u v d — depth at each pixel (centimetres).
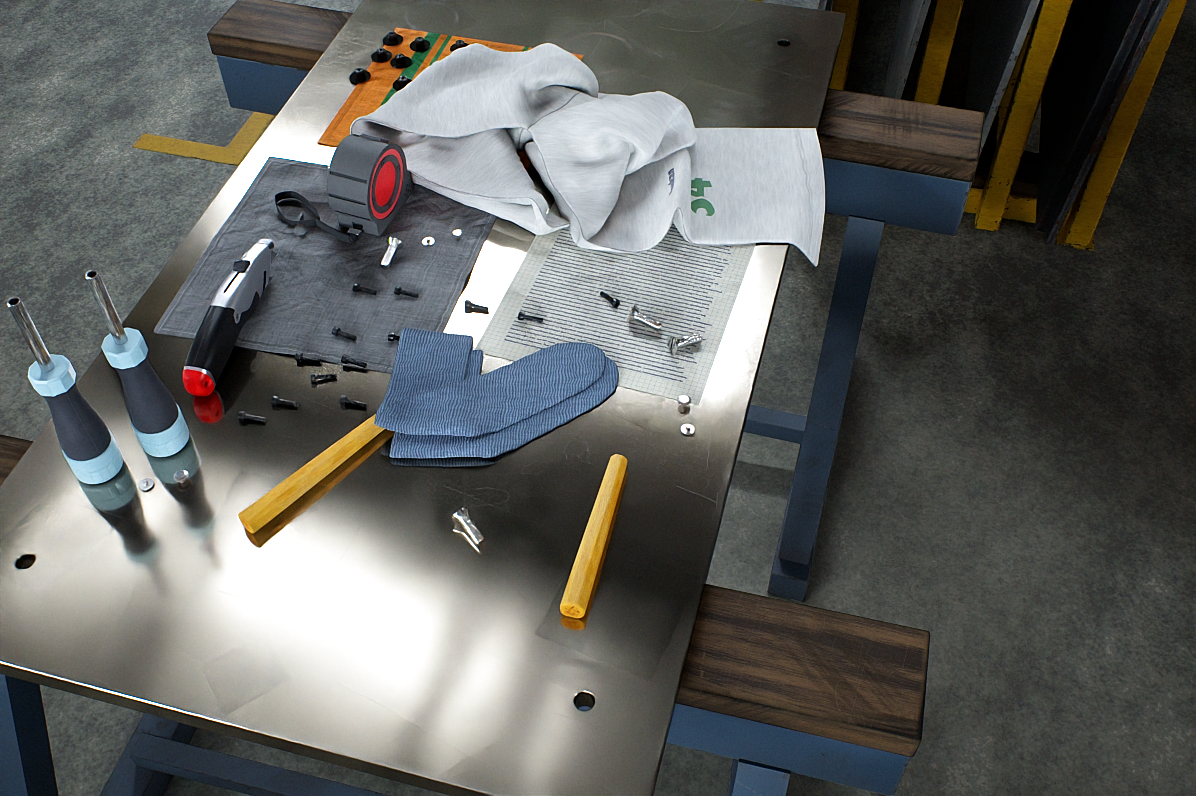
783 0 266.0
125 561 93.5
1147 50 181.4
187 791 147.8
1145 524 172.6
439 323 110.2
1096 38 190.7
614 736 83.5
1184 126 234.4
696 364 106.5
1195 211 217.7
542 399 103.3
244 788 140.6
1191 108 238.2
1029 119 195.2
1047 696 155.0
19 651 88.4
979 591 165.5
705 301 111.7
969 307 202.0
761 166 124.2
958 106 239.4
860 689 88.1
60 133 236.5
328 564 93.1
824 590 165.8
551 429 101.6
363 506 96.7
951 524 172.9
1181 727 152.0
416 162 122.6
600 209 117.1
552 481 98.2
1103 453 181.2
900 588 165.9
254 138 234.7
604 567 92.7
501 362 107.0
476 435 100.1
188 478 98.8
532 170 124.9
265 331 109.7
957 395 189.1
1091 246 210.8
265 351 108.2
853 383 191.0
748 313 110.7
